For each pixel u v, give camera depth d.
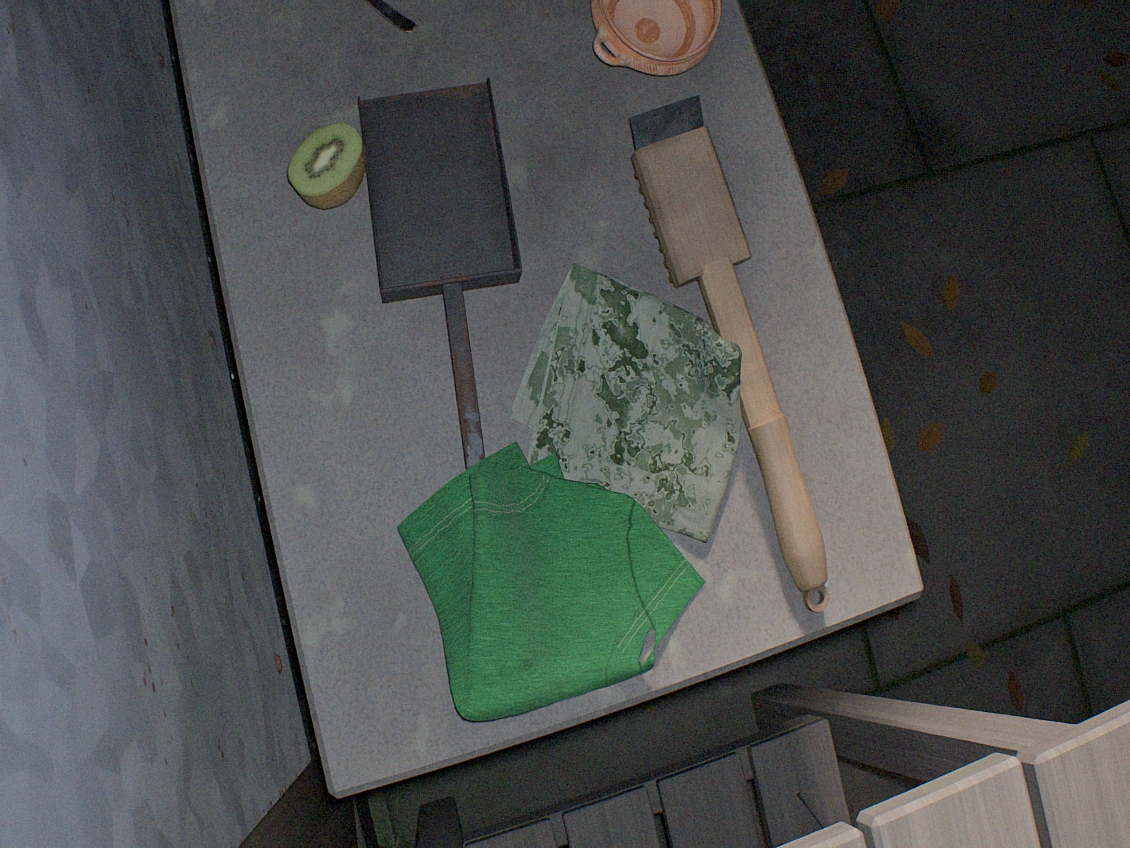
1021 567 1.128
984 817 0.396
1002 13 1.258
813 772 0.867
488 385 0.666
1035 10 1.259
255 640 0.509
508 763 1.105
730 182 0.689
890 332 1.181
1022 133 1.226
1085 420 1.157
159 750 0.292
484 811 1.097
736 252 0.643
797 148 1.225
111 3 0.486
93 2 0.440
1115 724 0.402
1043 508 1.140
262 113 0.703
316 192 0.650
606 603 0.633
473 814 1.096
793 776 0.867
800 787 0.865
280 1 0.719
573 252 0.682
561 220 0.686
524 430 0.661
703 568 0.643
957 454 1.154
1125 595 1.118
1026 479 1.146
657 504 0.641
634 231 0.684
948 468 1.151
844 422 0.658
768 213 0.684
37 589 0.226
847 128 1.229
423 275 0.678
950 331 1.180
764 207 0.685
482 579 0.600
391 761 0.626
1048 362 1.171
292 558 0.649
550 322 0.671
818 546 0.616
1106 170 1.218
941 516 1.141
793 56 1.246
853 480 0.651
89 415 0.303
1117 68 1.243
